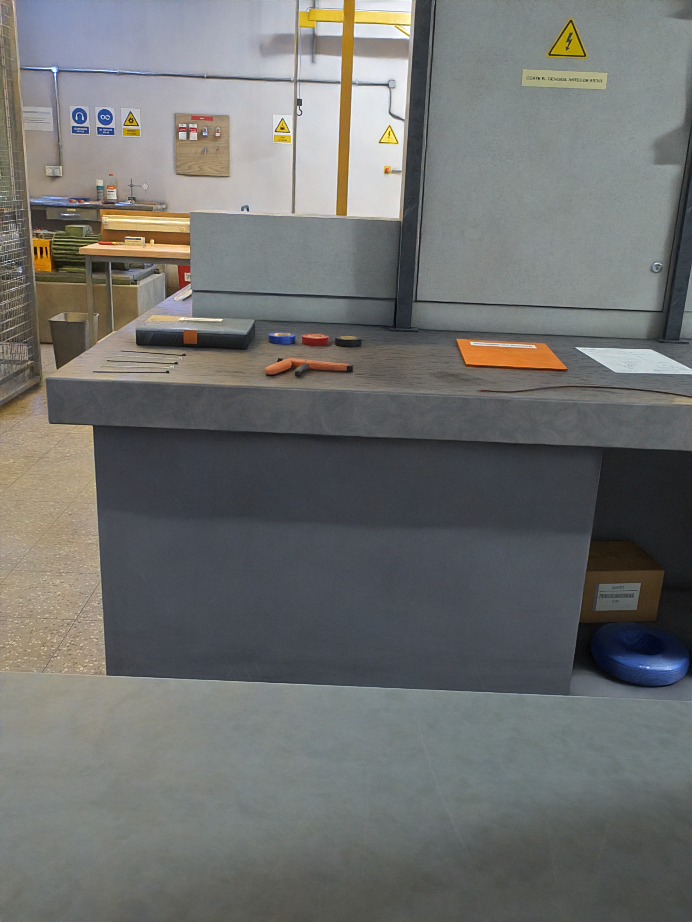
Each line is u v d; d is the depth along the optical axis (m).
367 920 0.109
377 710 0.151
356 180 8.199
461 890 0.114
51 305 6.139
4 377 4.669
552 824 0.126
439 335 2.382
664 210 2.342
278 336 2.167
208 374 1.824
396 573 1.949
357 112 8.009
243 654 2.021
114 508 1.909
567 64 2.231
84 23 7.806
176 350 2.045
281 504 1.900
